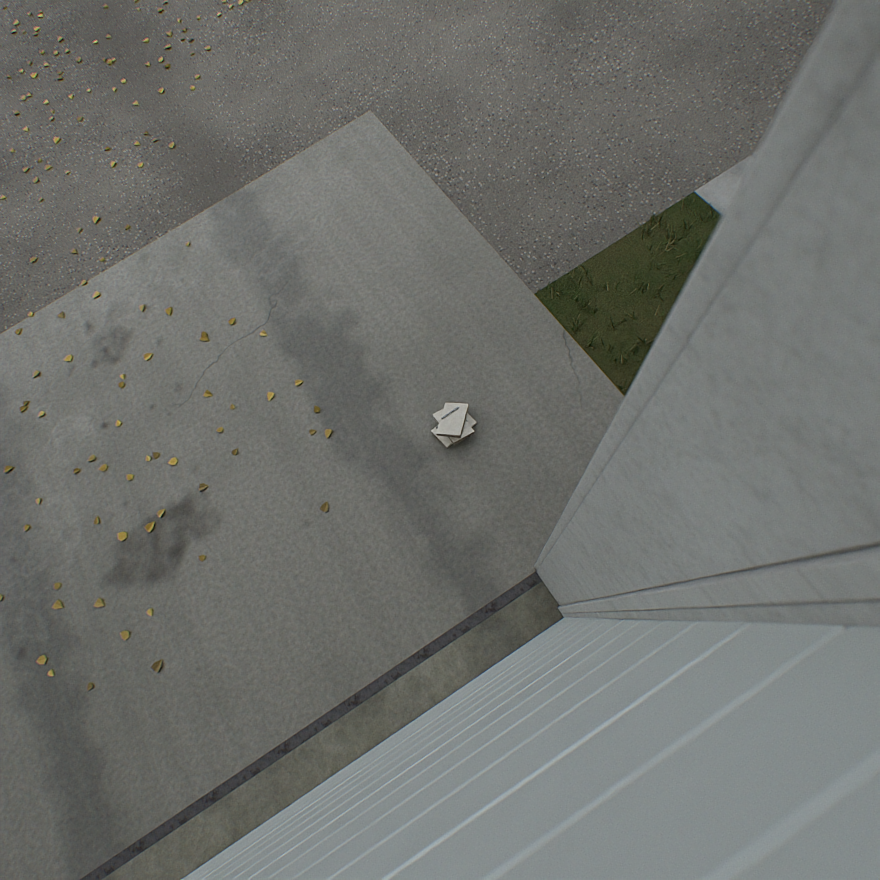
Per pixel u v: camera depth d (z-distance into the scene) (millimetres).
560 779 391
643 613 787
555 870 273
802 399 265
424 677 1963
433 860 401
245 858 1212
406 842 494
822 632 338
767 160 213
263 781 1933
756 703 304
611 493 631
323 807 1178
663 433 421
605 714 471
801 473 298
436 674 1959
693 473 415
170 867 1889
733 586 444
